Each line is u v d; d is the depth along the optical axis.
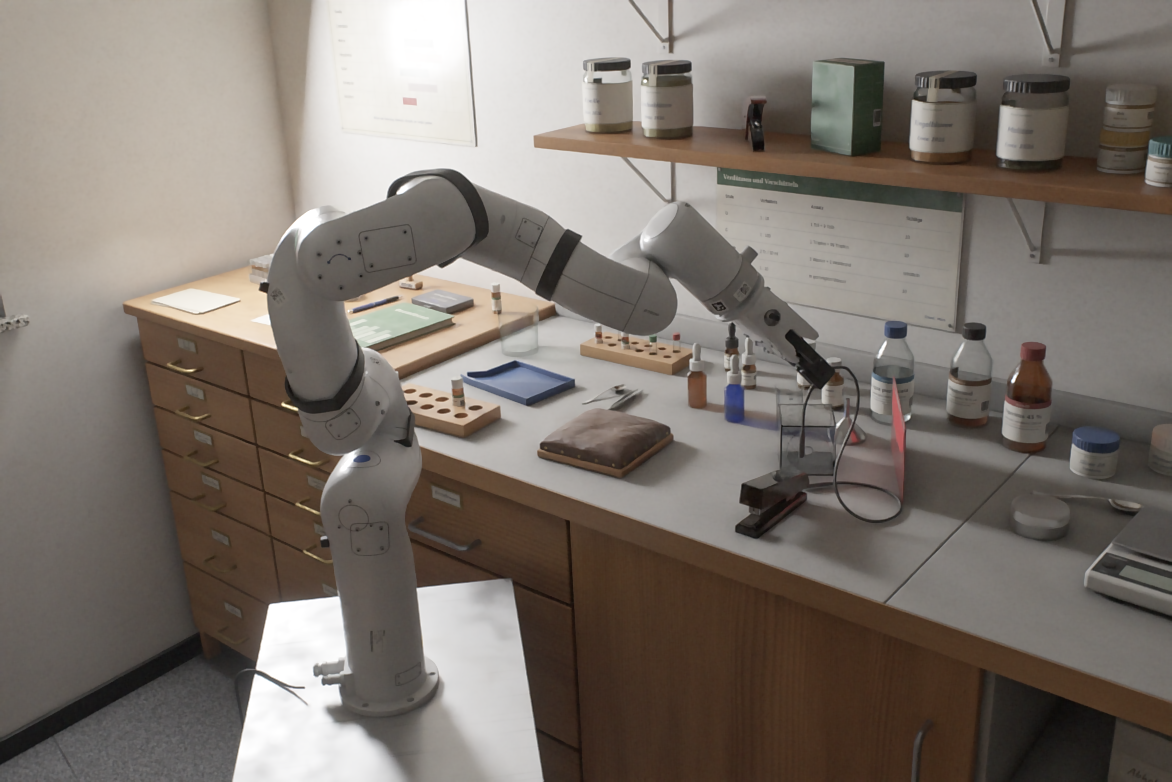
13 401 2.370
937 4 1.680
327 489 1.318
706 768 1.611
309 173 2.742
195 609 2.743
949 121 1.582
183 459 2.555
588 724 1.749
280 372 2.200
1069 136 1.618
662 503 1.558
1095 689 1.172
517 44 2.211
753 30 1.882
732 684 1.530
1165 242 1.580
